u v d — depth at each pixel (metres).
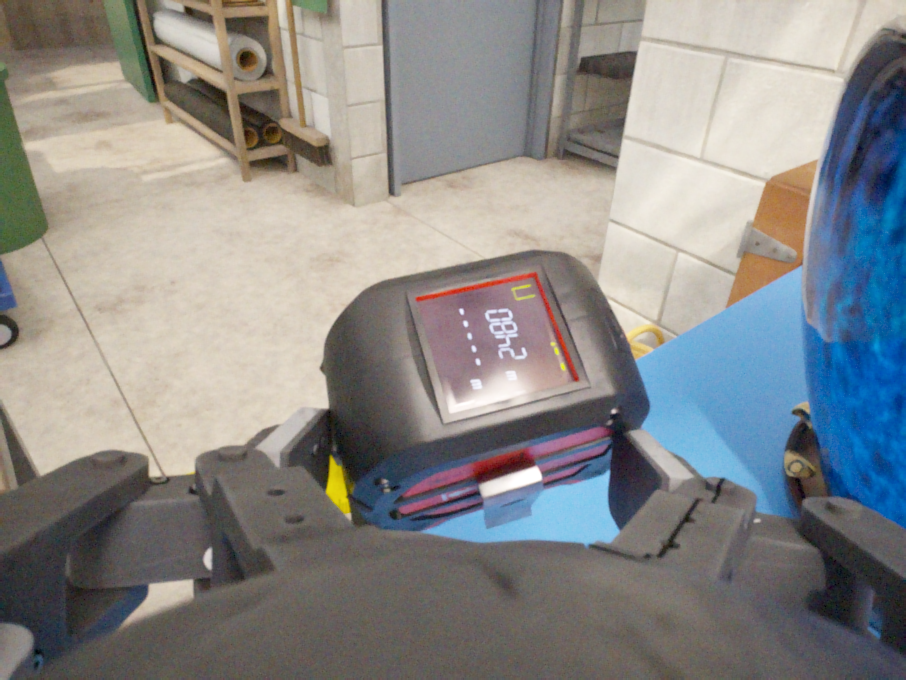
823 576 0.097
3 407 0.719
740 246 0.910
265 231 2.275
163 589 1.064
